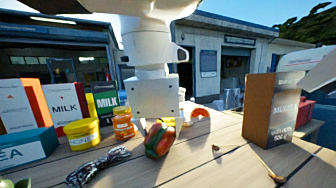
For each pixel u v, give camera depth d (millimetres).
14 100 323
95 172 206
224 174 193
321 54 938
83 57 5445
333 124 882
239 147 262
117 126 314
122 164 232
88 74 5396
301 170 191
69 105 370
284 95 229
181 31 2984
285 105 236
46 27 2548
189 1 92
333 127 884
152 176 199
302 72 231
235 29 3482
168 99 200
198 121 431
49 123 406
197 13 2775
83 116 395
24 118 338
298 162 208
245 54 4615
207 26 3144
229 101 2156
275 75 211
